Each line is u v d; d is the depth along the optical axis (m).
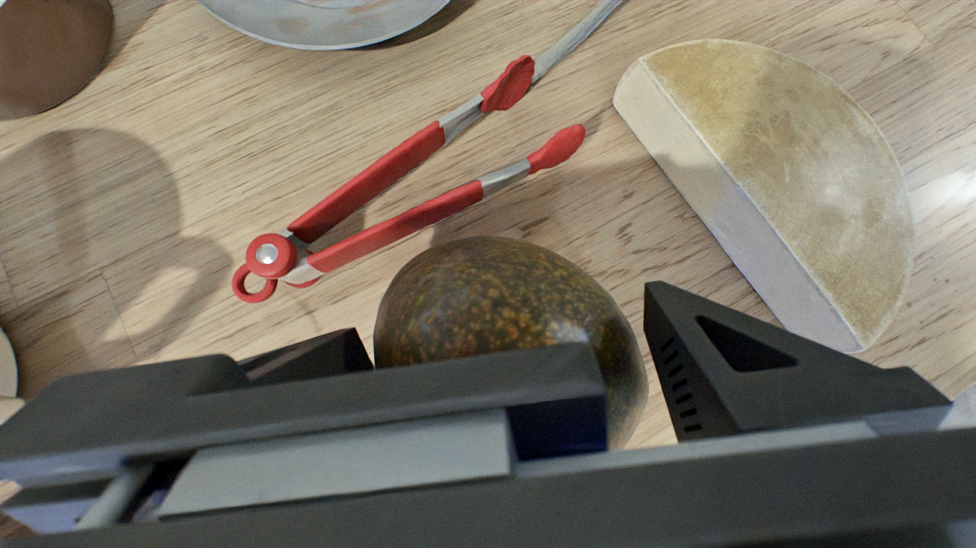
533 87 0.184
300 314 0.161
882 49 0.196
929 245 0.178
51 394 0.061
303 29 0.170
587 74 0.187
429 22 0.188
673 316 0.089
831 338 0.150
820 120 0.155
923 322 0.171
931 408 0.061
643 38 0.192
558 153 0.158
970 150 0.188
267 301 0.161
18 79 0.156
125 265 0.161
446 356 0.085
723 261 0.172
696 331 0.083
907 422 0.063
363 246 0.148
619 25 0.193
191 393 0.056
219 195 0.168
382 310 0.106
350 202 0.153
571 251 0.170
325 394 0.051
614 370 0.096
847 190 0.150
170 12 0.184
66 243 0.162
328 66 0.182
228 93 0.177
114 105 0.174
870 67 0.194
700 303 0.091
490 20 0.190
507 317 0.088
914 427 0.064
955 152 0.187
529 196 0.174
